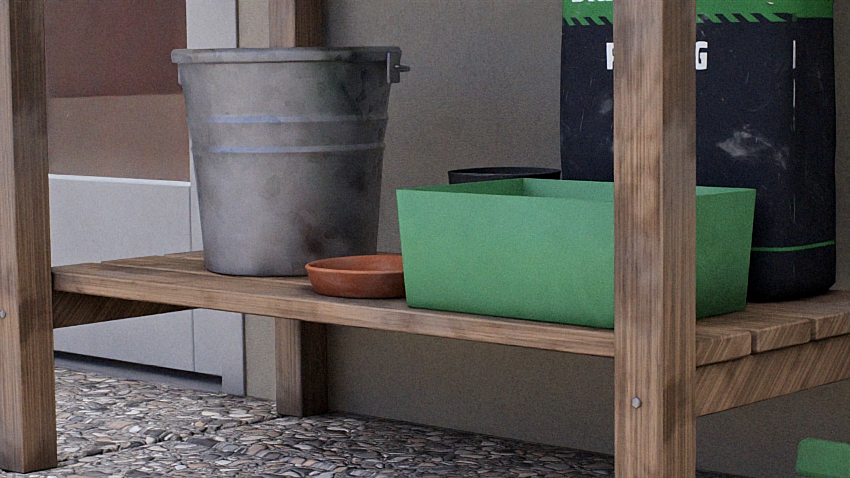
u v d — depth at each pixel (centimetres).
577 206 152.5
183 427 219.1
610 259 151.1
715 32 166.7
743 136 165.7
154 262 204.1
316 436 213.2
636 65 140.9
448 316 161.7
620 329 143.7
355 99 189.2
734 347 149.0
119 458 202.8
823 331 158.4
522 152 206.0
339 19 222.5
